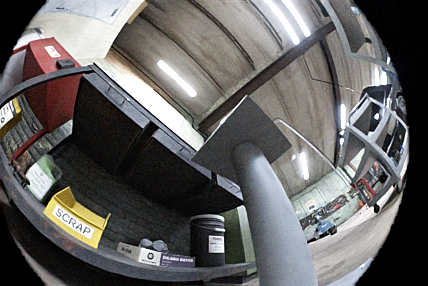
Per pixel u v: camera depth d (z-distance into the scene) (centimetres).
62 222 15.0
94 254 12.5
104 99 42.6
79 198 51.2
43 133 34.8
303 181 489.3
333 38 114.9
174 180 73.7
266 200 27.7
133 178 76.0
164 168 67.2
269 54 242.9
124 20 113.8
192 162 66.6
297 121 298.6
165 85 314.3
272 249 17.3
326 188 418.9
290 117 293.6
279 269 12.6
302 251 13.2
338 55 139.4
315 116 278.8
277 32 199.4
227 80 294.0
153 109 199.8
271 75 215.4
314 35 141.3
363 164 39.2
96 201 60.6
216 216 78.2
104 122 49.8
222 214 126.6
